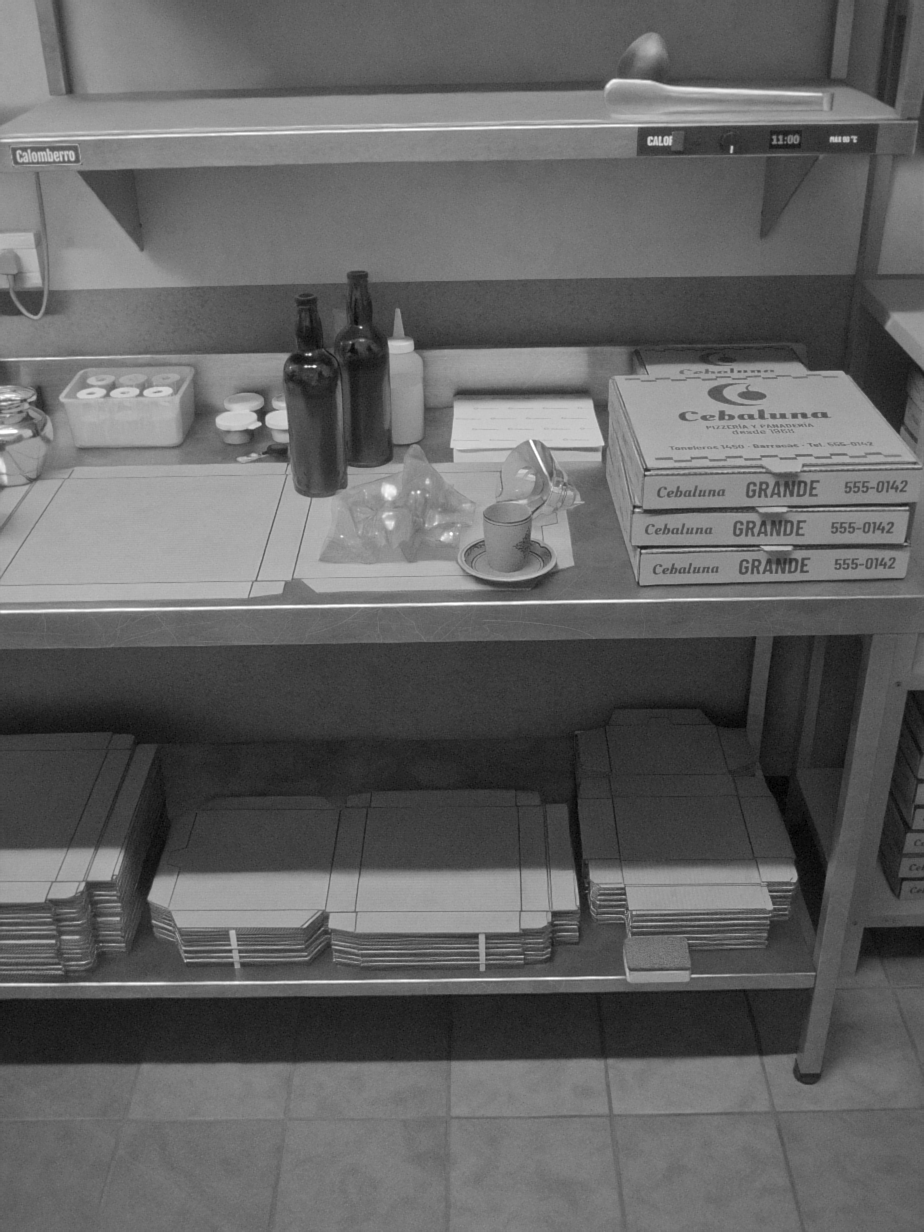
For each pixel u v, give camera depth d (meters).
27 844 1.961
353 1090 2.035
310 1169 1.910
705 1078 2.042
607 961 1.941
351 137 1.592
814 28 1.876
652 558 1.566
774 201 1.924
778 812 2.117
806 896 2.401
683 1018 2.151
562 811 2.126
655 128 1.587
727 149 1.583
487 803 2.149
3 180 1.983
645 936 1.944
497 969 1.931
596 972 1.922
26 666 2.428
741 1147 1.928
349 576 1.617
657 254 2.043
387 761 2.392
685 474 1.521
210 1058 2.096
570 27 1.876
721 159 1.970
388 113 1.668
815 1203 1.842
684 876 1.983
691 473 1.517
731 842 2.050
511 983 1.917
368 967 1.931
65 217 2.012
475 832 2.084
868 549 1.566
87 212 2.008
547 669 2.433
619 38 1.884
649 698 2.466
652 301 2.081
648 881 1.975
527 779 2.336
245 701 2.469
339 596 1.579
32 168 1.609
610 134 1.591
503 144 1.597
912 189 1.992
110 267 2.052
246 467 1.923
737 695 2.463
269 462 1.945
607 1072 2.059
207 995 1.929
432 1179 1.892
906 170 1.978
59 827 1.995
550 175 1.982
